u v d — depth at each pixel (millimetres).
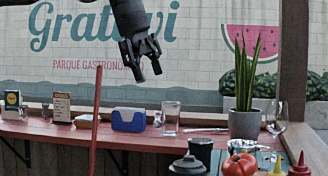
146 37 902
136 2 852
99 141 1578
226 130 1745
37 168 2106
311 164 1103
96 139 1570
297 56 1763
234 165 973
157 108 7261
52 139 1621
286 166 1248
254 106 6269
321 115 6063
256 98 6315
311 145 1334
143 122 1772
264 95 6288
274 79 6330
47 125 1825
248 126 1562
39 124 1838
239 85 1593
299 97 1780
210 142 1182
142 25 855
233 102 6329
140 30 857
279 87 1799
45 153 2081
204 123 1873
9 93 1945
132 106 7350
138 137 1657
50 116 2049
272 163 1286
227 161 999
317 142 1375
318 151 1248
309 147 1306
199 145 1168
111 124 1795
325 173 1009
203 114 1977
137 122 1765
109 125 1887
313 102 6070
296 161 1149
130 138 1634
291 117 1797
